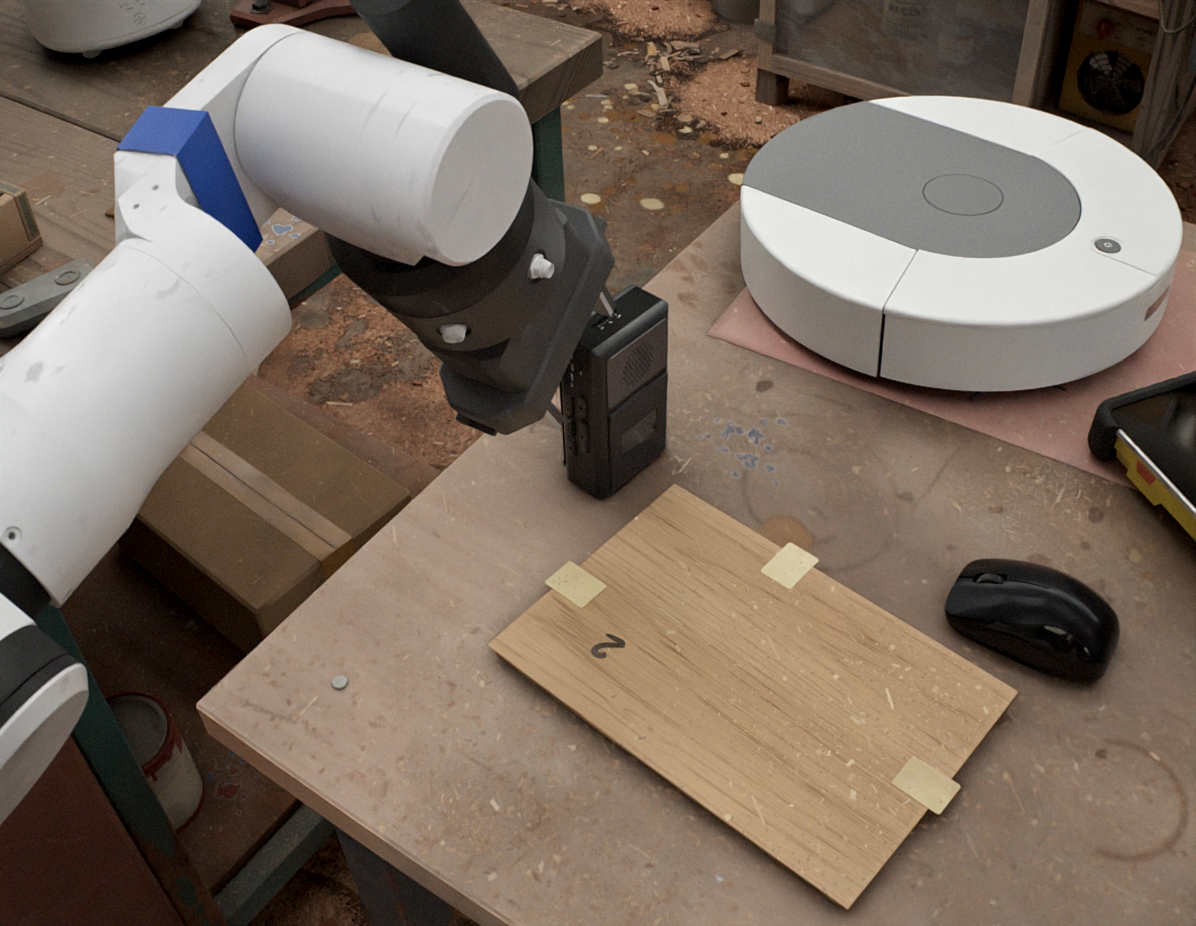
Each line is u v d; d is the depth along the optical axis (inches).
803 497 31.43
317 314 89.13
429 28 18.27
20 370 15.11
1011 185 36.36
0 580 14.53
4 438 14.58
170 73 43.96
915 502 31.21
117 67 44.67
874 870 23.78
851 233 34.88
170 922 36.72
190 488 59.16
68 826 31.19
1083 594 27.10
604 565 29.48
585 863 24.57
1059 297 31.99
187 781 51.23
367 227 18.21
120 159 17.29
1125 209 34.96
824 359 35.12
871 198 36.23
